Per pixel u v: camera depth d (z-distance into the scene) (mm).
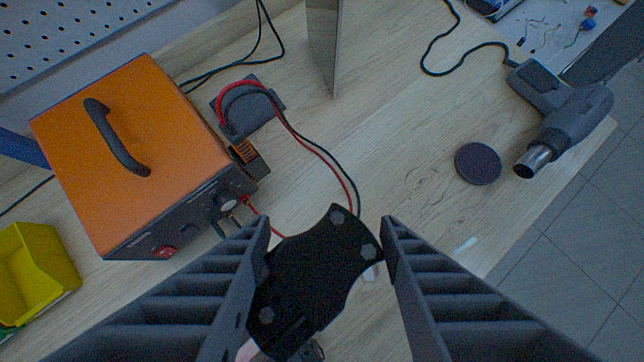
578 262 1279
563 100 466
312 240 99
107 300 397
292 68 541
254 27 569
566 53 624
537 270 1266
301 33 571
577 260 1282
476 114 509
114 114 349
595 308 1212
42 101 435
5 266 404
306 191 456
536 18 660
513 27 649
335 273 95
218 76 533
